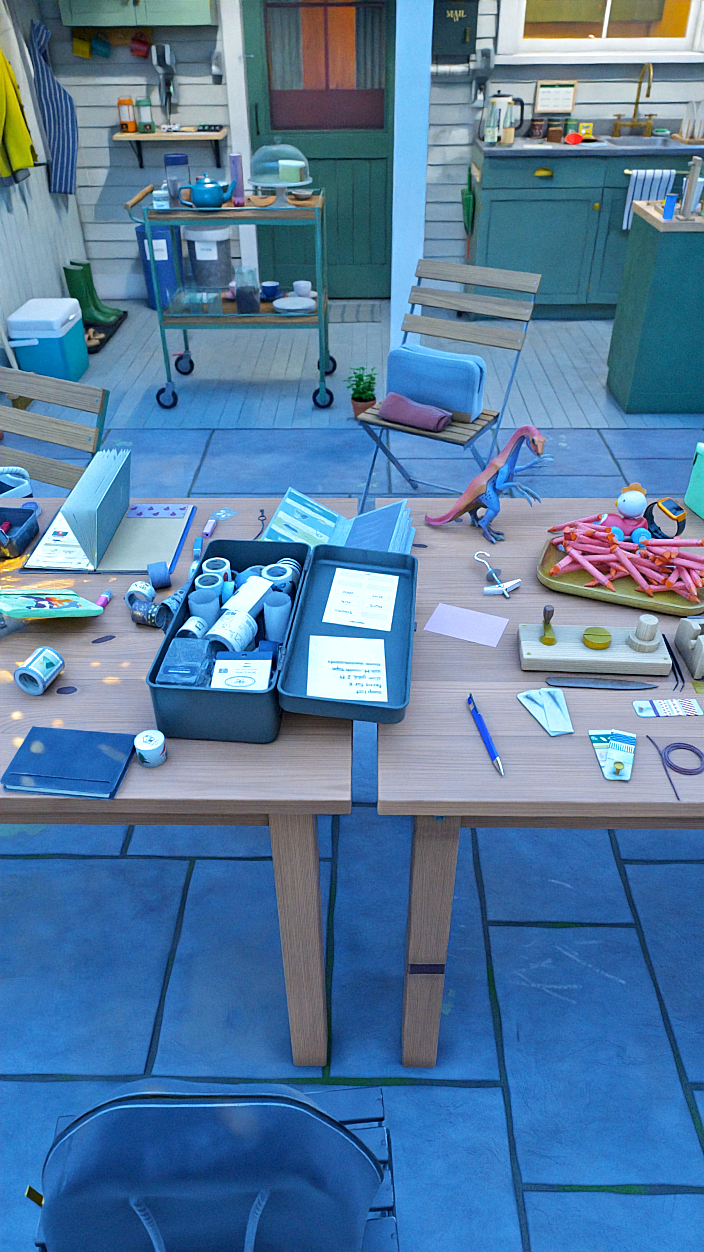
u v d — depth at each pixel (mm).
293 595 1264
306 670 1062
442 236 5140
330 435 3617
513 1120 1372
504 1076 1432
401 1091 1409
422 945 1220
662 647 1144
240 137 4815
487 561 1379
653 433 3607
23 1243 1239
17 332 3922
